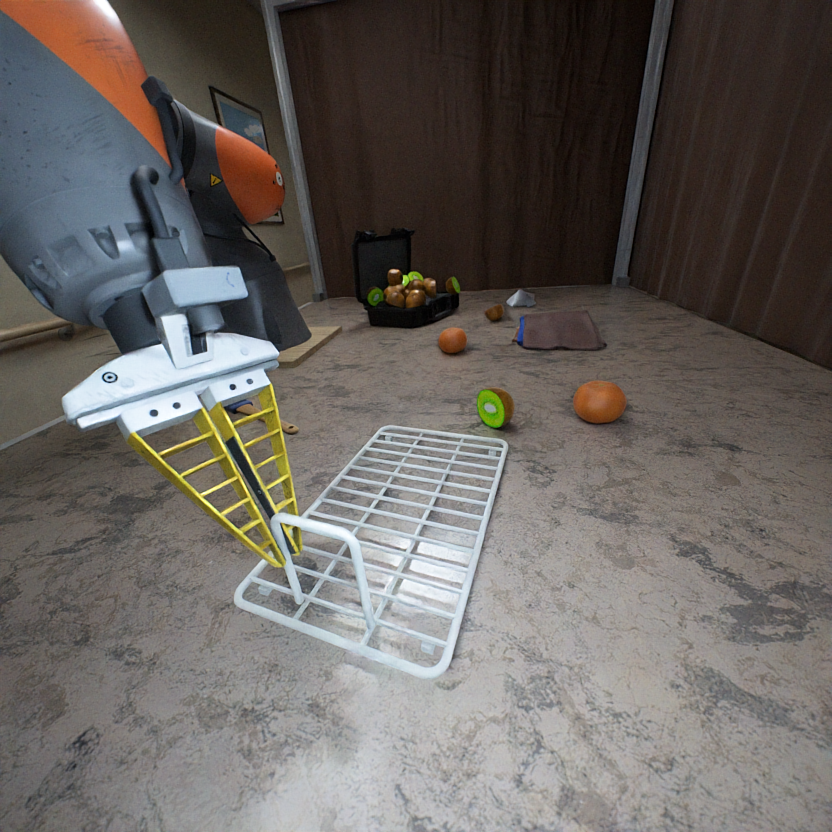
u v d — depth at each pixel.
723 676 0.216
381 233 1.512
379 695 0.221
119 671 0.244
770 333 0.722
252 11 2.726
